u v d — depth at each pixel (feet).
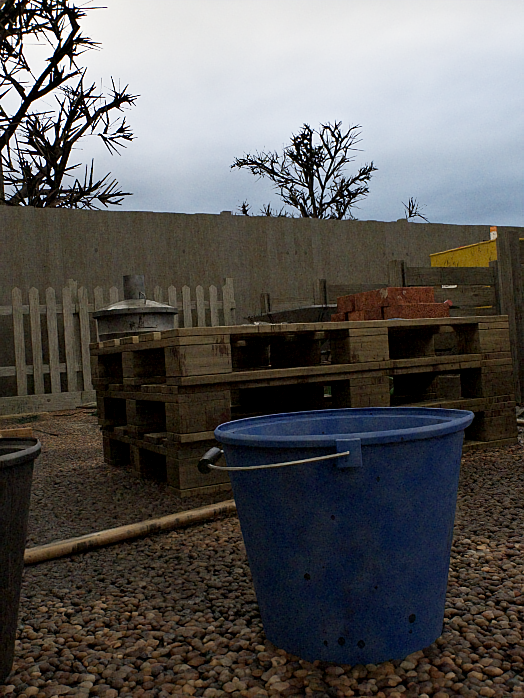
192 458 5.622
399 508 2.349
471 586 3.089
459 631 2.658
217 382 5.572
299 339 7.015
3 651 2.422
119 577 3.593
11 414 17.836
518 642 2.493
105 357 7.449
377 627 2.391
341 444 2.259
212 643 2.660
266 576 2.541
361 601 2.373
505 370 7.297
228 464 2.654
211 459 2.693
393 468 2.322
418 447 2.351
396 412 3.175
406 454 2.332
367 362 6.384
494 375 7.216
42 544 4.345
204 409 5.594
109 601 3.210
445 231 26.359
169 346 5.593
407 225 25.517
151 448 6.201
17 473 2.404
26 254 19.196
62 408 18.438
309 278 23.441
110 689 2.332
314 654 2.450
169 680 2.382
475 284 15.897
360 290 18.287
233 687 2.296
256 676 2.377
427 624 2.488
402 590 2.398
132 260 20.586
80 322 18.774
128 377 6.547
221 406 5.669
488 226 27.404
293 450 2.339
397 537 2.362
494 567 3.335
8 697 2.319
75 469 7.504
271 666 2.452
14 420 15.667
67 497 5.858
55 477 6.997
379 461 2.306
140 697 2.266
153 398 6.023
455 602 2.930
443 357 6.861
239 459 2.526
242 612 2.963
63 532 4.605
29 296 18.185
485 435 7.129
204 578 3.461
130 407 6.637
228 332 5.642
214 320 20.617
